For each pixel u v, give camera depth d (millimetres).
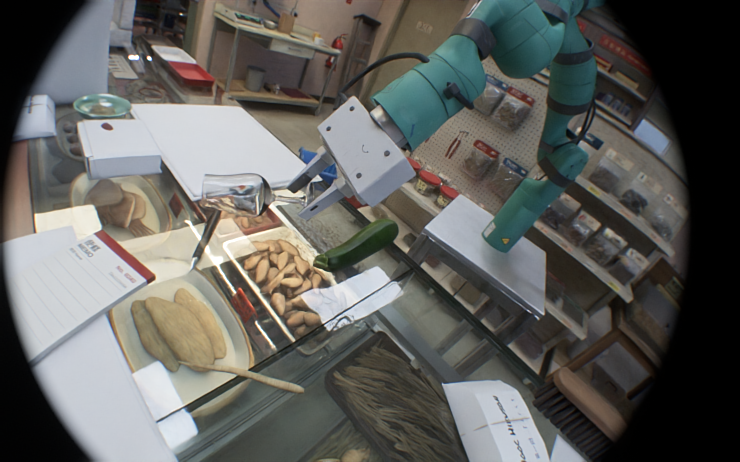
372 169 311
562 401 375
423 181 1990
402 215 2404
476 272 724
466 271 737
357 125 343
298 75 4033
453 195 1889
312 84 4302
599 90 2722
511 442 300
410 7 3931
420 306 1911
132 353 425
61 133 735
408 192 1995
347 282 485
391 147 308
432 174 2046
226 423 423
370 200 325
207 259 881
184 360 444
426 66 300
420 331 1744
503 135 1790
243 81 3479
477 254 756
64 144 711
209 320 516
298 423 633
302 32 3602
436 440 456
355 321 616
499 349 749
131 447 196
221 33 2984
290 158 684
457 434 474
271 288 595
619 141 1393
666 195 1163
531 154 1709
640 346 1231
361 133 336
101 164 409
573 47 484
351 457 258
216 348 490
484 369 1693
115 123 481
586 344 1778
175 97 795
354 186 315
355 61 4244
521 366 1707
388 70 4393
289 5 3262
